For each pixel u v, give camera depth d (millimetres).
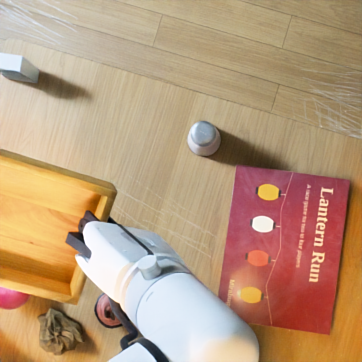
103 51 1821
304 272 1036
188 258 1079
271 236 1041
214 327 512
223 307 543
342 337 1061
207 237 1079
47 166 742
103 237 649
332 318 1063
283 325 1034
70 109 1099
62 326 1053
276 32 1799
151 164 1088
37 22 1834
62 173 731
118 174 1090
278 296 1036
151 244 681
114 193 743
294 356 1064
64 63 1102
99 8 1826
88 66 1100
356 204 1068
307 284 1035
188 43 1810
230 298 1040
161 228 1083
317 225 1038
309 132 1077
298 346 1064
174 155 1087
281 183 1043
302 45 1794
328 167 1073
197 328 516
